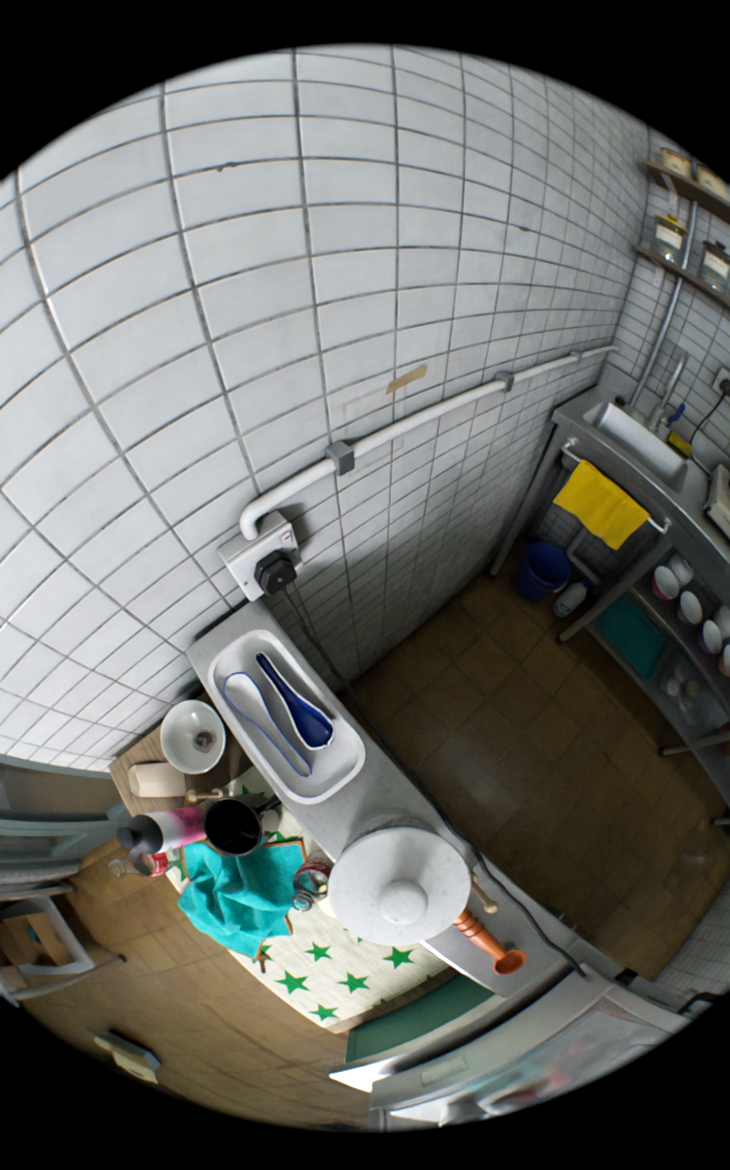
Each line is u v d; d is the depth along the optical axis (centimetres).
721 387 44.1
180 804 43.3
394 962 29.9
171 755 43.5
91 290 10.6
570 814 95.8
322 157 10.2
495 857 91.4
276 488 35.0
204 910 31.9
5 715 24.1
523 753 110.1
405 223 19.2
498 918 24.4
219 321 19.1
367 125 7.7
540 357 52.1
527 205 20.5
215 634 43.1
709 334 38.7
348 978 28.2
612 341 69.5
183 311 16.6
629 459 63.3
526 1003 15.3
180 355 19.2
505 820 98.3
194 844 38.0
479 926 22.9
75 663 30.4
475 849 28.8
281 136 7.1
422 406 42.8
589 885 78.2
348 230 17.8
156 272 12.8
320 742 34.6
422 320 30.9
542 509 137.0
